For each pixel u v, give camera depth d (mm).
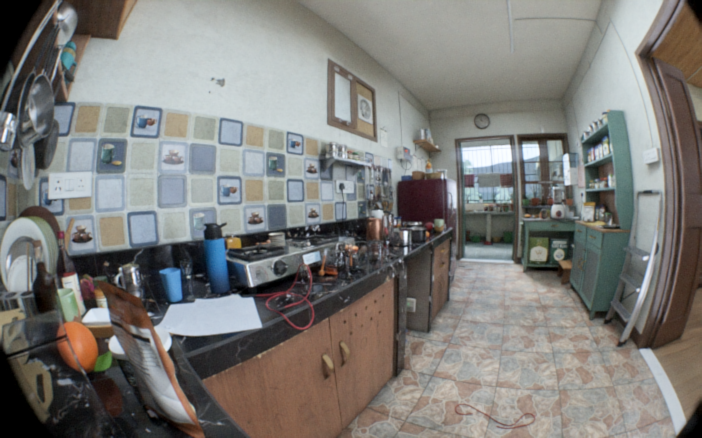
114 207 576
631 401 329
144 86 625
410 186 2580
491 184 4852
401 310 1203
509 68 2204
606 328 1050
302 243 1019
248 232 1165
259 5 1054
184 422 157
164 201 780
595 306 1240
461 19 1519
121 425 94
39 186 237
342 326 803
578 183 2252
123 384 173
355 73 2011
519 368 1052
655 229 686
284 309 598
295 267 854
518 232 3260
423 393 1029
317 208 1624
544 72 2074
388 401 993
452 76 2638
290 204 1418
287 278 874
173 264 796
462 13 1434
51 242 240
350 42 1931
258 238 1202
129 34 465
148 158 702
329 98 1702
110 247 554
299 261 877
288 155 1395
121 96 539
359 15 1569
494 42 1765
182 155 843
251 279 686
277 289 751
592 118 1692
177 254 816
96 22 240
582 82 1699
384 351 1091
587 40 1177
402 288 1205
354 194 2001
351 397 838
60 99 255
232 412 396
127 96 565
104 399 114
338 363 775
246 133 1134
